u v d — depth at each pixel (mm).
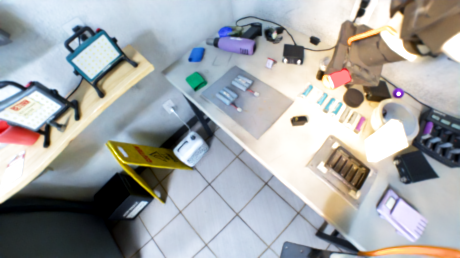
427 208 344
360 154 450
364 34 213
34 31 423
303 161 472
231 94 604
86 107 533
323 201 412
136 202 1061
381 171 414
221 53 752
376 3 423
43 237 644
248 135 538
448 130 397
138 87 879
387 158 426
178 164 1186
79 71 461
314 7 611
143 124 1066
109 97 532
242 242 1008
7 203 603
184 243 1049
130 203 1014
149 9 660
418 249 112
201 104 626
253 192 1152
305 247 359
